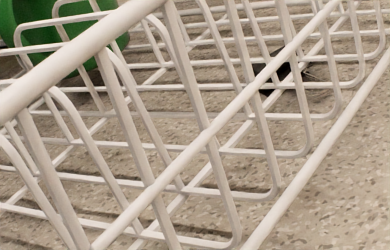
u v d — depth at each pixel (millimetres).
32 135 157
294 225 278
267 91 395
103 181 320
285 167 320
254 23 329
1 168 375
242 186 318
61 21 309
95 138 424
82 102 487
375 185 282
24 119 155
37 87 155
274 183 253
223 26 527
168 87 394
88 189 368
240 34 224
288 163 322
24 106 154
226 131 372
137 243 269
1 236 354
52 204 366
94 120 450
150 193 191
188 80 204
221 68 453
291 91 388
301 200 292
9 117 150
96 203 351
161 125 407
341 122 290
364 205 273
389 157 296
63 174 340
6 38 410
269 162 248
